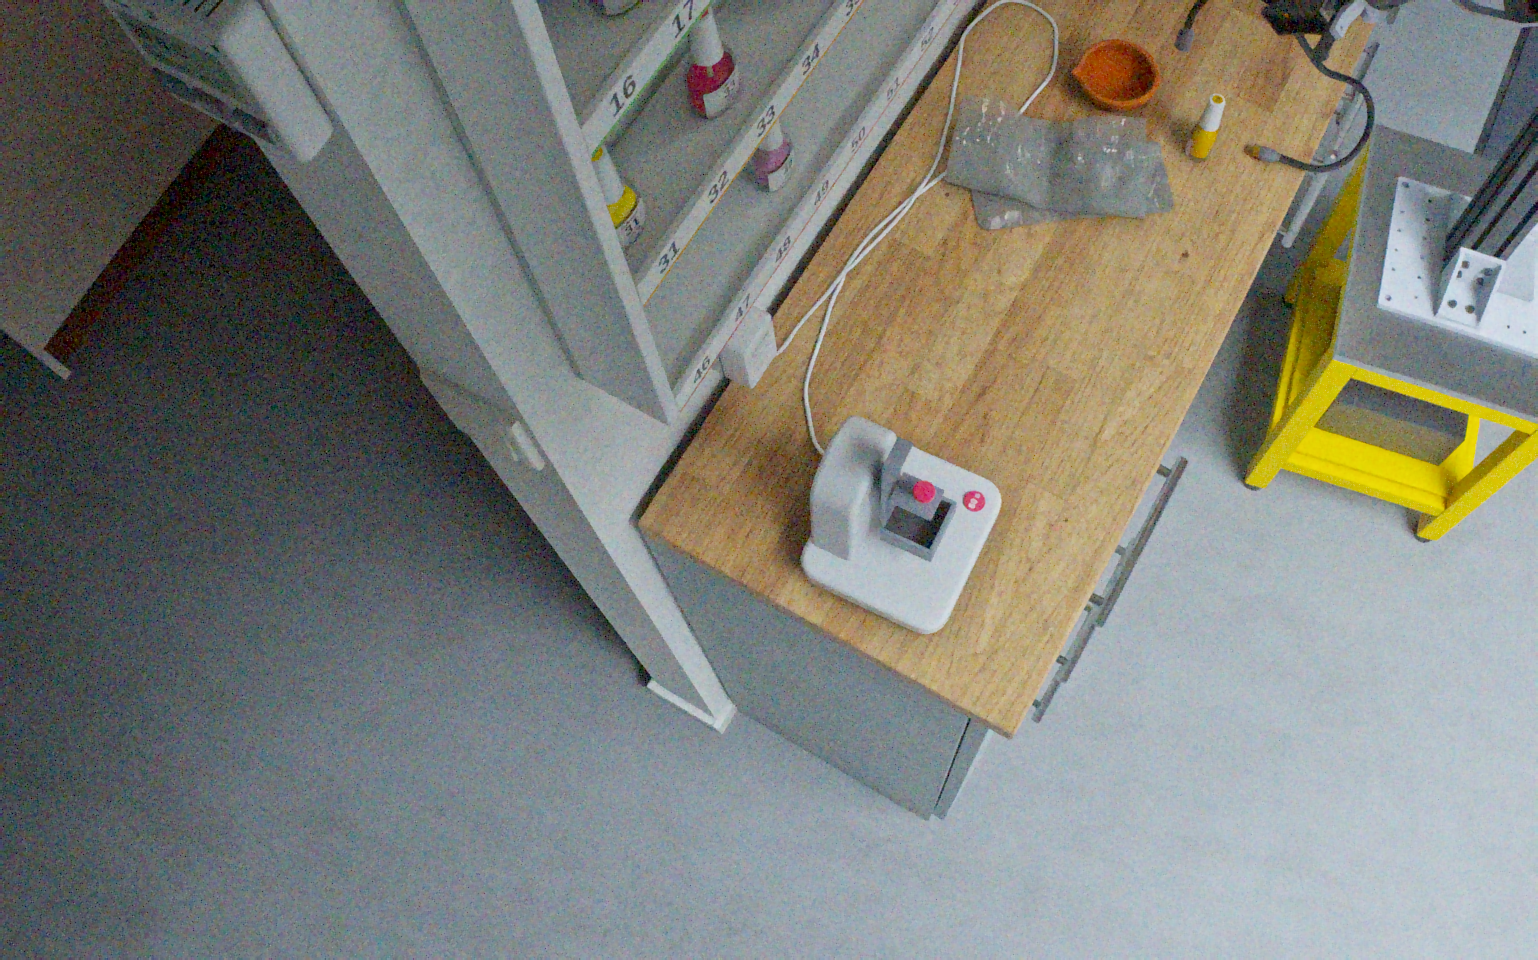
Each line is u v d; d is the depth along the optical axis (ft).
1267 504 6.499
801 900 5.998
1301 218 4.530
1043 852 6.000
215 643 6.602
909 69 3.152
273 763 6.367
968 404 3.733
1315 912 5.807
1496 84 7.287
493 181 2.171
